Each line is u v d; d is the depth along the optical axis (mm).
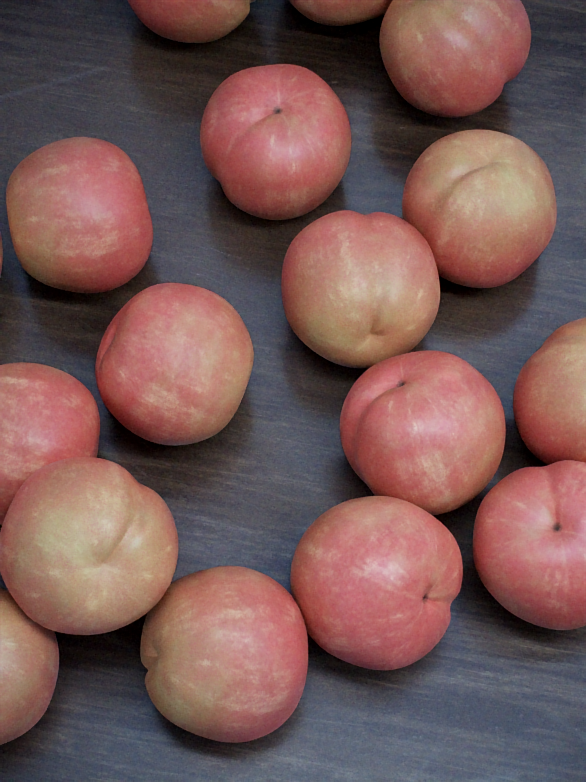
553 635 880
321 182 927
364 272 871
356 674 869
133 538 787
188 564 891
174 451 916
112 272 909
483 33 940
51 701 861
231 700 794
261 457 916
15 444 830
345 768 850
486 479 862
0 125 996
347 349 890
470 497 863
